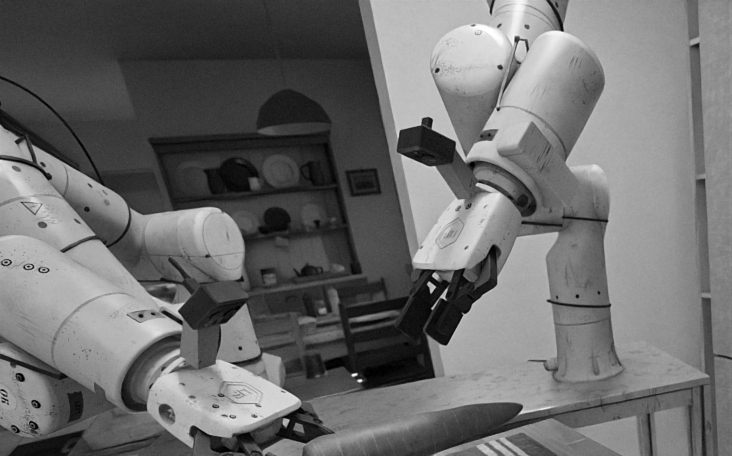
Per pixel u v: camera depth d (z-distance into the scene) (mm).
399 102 1655
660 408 1194
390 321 3299
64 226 686
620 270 2139
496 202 630
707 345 2390
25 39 3604
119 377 553
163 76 4335
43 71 4240
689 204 2222
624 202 2082
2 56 3842
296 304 4715
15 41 3616
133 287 720
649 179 2111
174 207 4362
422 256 655
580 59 675
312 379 2131
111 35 3712
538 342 2042
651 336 2276
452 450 980
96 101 5225
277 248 4917
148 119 4349
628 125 2021
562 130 670
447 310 616
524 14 824
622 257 2130
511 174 650
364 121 5048
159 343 579
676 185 2174
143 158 6204
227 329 1077
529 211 713
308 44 4372
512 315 1971
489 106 702
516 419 1121
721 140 1821
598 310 1236
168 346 586
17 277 556
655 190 2134
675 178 2164
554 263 1209
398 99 1652
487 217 622
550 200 676
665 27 2006
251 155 4682
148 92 4314
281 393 624
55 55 3944
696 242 2257
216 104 4525
